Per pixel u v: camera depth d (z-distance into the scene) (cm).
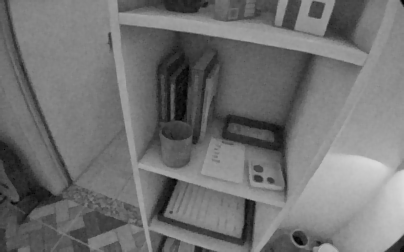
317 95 41.6
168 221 73.6
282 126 66.6
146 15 30.3
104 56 174.1
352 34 30.1
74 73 145.5
